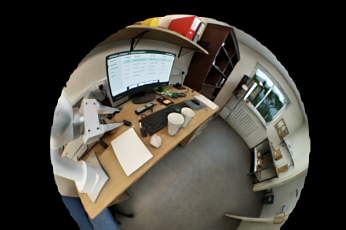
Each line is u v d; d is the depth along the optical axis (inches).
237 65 29.75
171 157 44.51
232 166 53.82
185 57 20.70
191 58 22.75
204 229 25.25
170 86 30.89
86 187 3.89
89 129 3.17
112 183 8.47
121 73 8.18
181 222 26.81
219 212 32.94
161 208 29.15
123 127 14.08
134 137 13.03
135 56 6.47
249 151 74.62
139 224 20.29
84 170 4.51
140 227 19.30
